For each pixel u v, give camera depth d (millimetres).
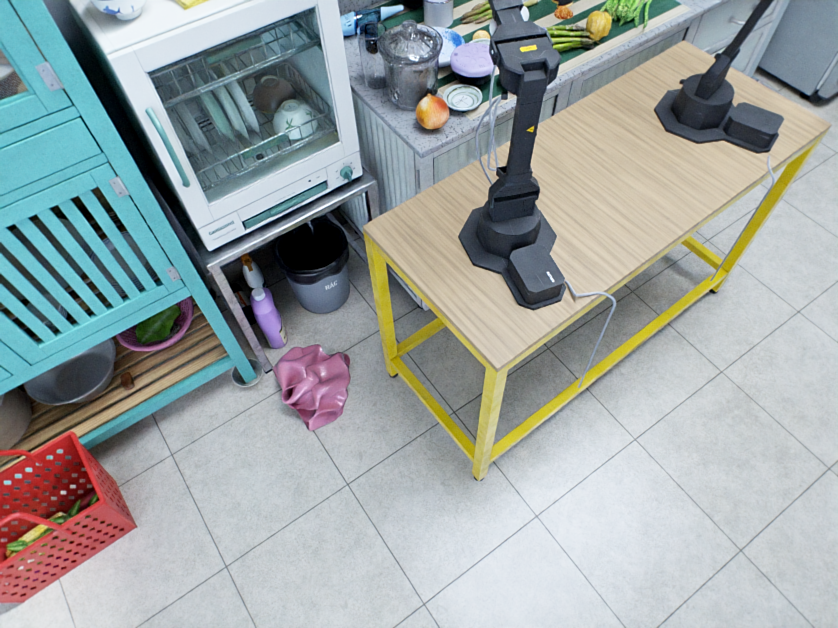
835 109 2652
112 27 1106
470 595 1626
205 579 1667
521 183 1185
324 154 1509
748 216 2330
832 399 1907
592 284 1274
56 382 1799
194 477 1825
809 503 1734
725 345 2023
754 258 2219
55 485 1678
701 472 1791
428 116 1378
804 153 1590
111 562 1698
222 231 1490
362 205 2027
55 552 1545
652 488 1770
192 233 1567
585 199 1407
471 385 1968
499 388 1266
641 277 2186
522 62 973
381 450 1856
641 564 1657
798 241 2256
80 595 1653
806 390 1926
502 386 1269
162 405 1801
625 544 1687
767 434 1850
